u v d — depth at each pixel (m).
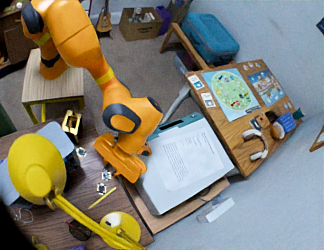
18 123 1.108
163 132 0.822
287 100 1.491
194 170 0.789
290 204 0.399
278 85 1.530
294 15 1.329
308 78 1.416
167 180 0.720
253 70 1.466
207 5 2.055
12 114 1.102
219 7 1.936
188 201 0.860
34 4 0.308
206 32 1.617
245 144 1.053
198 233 0.572
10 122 0.566
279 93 1.474
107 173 0.663
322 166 0.464
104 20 1.758
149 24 1.981
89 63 0.452
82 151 0.660
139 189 0.744
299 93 1.526
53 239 0.421
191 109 1.948
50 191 0.194
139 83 1.841
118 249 0.523
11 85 1.189
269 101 1.350
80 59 0.397
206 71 1.214
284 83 1.627
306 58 1.378
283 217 0.359
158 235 0.756
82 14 0.362
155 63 2.053
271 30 1.565
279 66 1.620
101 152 0.625
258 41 1.715
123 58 1.907
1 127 0.516
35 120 0.877
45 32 0.593
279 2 1.391
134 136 0.568
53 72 0.809
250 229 0.405
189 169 0.782
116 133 1.505
